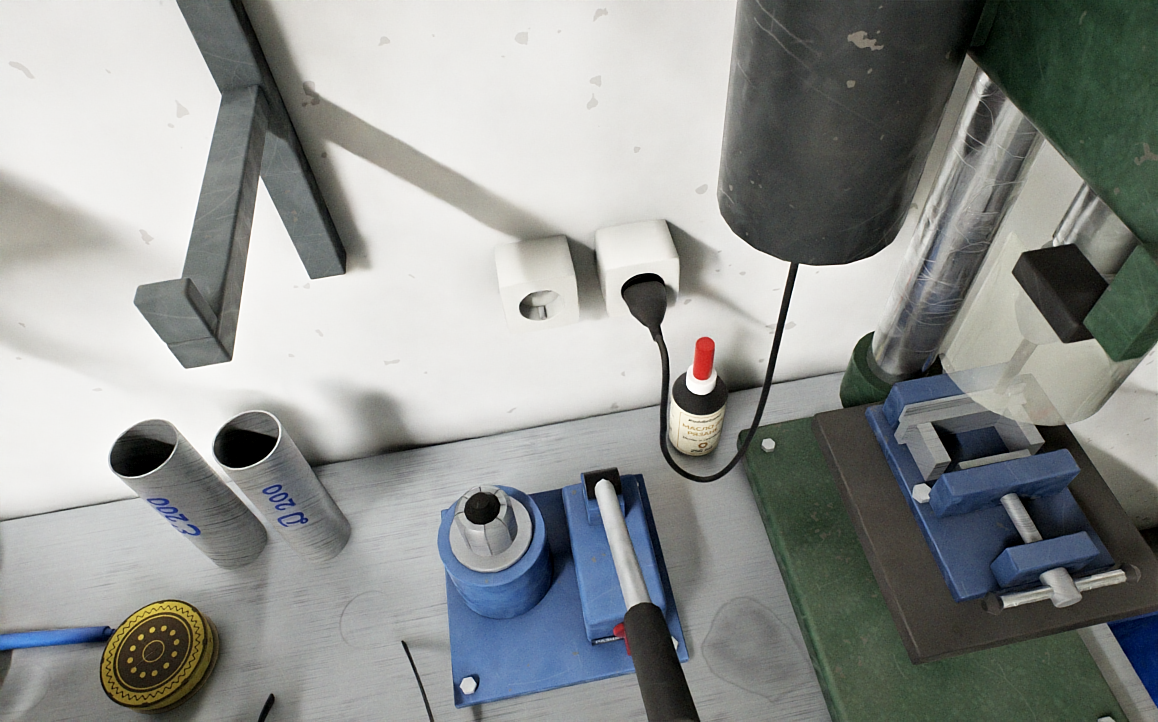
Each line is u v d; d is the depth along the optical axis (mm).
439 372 782
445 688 700
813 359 892
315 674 713
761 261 740
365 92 526
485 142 576
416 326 722
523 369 804
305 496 699
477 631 720
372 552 788
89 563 793
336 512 767
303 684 707
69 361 673
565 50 530
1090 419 1170
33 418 723
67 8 448
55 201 546
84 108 497
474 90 541
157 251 598
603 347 800
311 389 766
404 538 796
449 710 688
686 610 735
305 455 854
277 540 801
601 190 634
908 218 730
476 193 613
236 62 467
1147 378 1097
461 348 759
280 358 722
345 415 810
